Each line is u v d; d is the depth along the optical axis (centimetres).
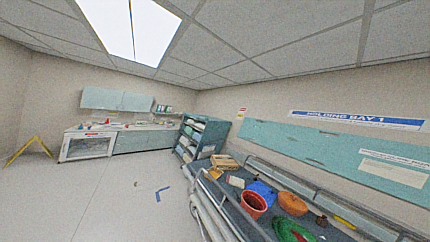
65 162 156.8
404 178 60.3
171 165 184.2
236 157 153.3
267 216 68.4
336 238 60.5
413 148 60.5
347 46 64.3
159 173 159.6
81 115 190.1
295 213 70.6
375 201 67.1
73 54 141.8
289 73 113.1
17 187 109.6
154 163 183.6
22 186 111.4
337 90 91.2
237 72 129.7
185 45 86.0
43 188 112.2
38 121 165.8
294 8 46.4
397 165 62.7
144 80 227.6
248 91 166.7
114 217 93.9
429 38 52.2
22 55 135.9
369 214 67.6
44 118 168.2
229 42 75.0
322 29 54.9
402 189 59.9
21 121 157.2
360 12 44.5
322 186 85.2
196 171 106.3
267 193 86.3
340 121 85.7
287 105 118.9
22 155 159.8
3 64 120.6
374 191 68.1
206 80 186.1
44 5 63.3
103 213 96.0
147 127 218.1
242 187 90.5
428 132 59.6
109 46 105.1
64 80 168.2
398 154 63.3
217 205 66.4
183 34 72.5
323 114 94.3
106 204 104.2
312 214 74.2
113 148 187.6
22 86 146.1
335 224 76.6
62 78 166.6
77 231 81.3
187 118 225.1
